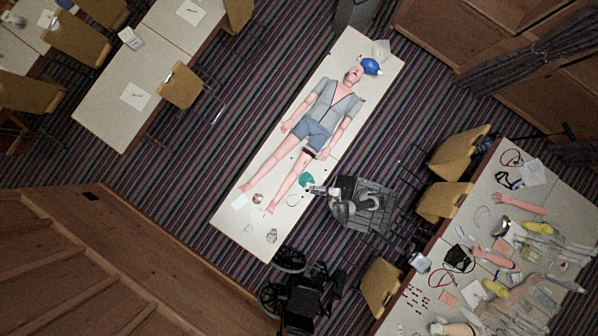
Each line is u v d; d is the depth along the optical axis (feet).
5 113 5.284
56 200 5.453
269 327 6.326
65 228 4.915
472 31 5.973
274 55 7.700
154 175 7.496
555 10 4.386
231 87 7.645
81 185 6.597
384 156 7.527
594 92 5.259
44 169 7.507
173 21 5.254
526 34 5.182
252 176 5.071
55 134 7.567
